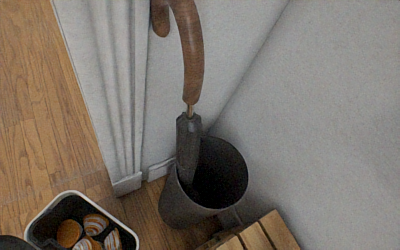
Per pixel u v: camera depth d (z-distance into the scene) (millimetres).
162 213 834
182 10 200
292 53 420
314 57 385
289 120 476
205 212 530
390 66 297
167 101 488
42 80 1085
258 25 411
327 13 345
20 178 845
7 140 903
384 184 349
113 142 496
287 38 420
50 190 850
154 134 604
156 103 473
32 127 955
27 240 570
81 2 215
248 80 550
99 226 761
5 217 772
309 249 544
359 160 372
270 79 487
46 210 620
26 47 1161
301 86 425
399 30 279
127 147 561
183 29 207
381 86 313
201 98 555
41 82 1078
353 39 325
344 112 369
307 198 499
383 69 305
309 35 381
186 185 546
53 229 743
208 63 439
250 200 714
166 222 867
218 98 604
